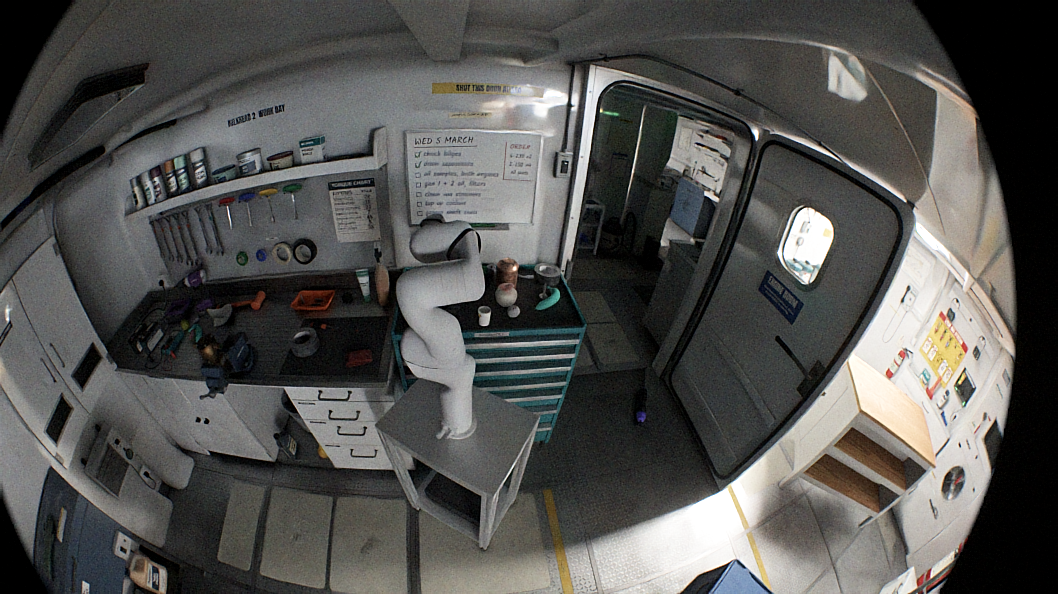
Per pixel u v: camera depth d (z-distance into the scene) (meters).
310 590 1.049
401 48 0.810
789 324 1.151
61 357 0.433
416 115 1.091
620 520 1.483
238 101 0.875
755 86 0.474
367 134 1.106
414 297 0.595
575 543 1.394
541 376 1.409
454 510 1.350
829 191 0.813
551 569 1.284
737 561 0.942
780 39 0.136
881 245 0.578
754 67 0.345
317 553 1.222
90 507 0.331
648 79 1.005
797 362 1.042
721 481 1.542
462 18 0.371
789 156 1.001
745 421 1.425
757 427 1.324
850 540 0.895
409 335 0.738
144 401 1.128
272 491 1.441
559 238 1.508
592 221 3.732
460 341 0.700
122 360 0.934
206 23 0.177
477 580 1.233
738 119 1.125
